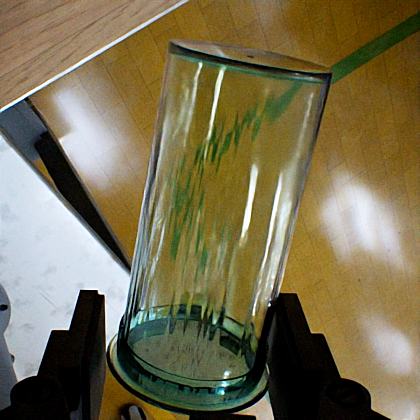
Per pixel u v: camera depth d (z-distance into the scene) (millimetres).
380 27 1573
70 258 666
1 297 642
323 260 1991
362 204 1924
